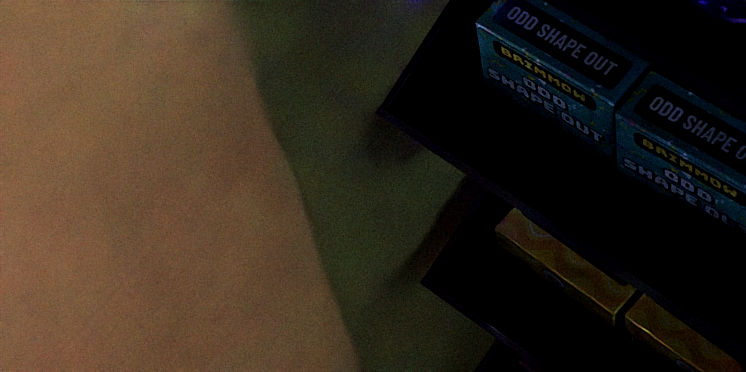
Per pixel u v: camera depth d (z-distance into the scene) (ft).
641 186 2.087
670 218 2.104
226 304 2.743
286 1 2.361
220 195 2.528
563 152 2.188
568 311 2.633
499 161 2.290
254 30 2.340
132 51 2.150
